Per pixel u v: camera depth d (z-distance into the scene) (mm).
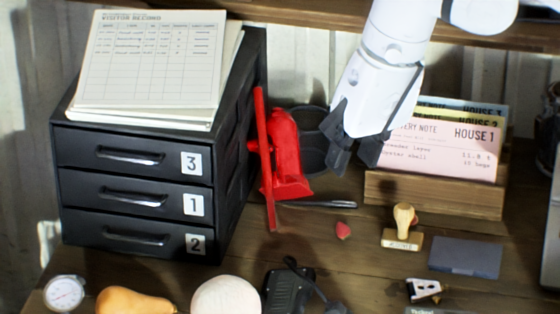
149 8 2697
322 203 2493
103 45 2380
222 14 2456
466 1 1659
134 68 2325
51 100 2917
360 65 1736
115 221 2359
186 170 2266
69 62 2849
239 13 2659
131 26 2427
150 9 2697
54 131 2282
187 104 2243
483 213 2463
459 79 2662
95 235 2386
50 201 3066
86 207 2357
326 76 2739
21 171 3041
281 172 2444
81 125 2267
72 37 2818
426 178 2452
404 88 1772
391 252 2402
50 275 2362
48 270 2372
